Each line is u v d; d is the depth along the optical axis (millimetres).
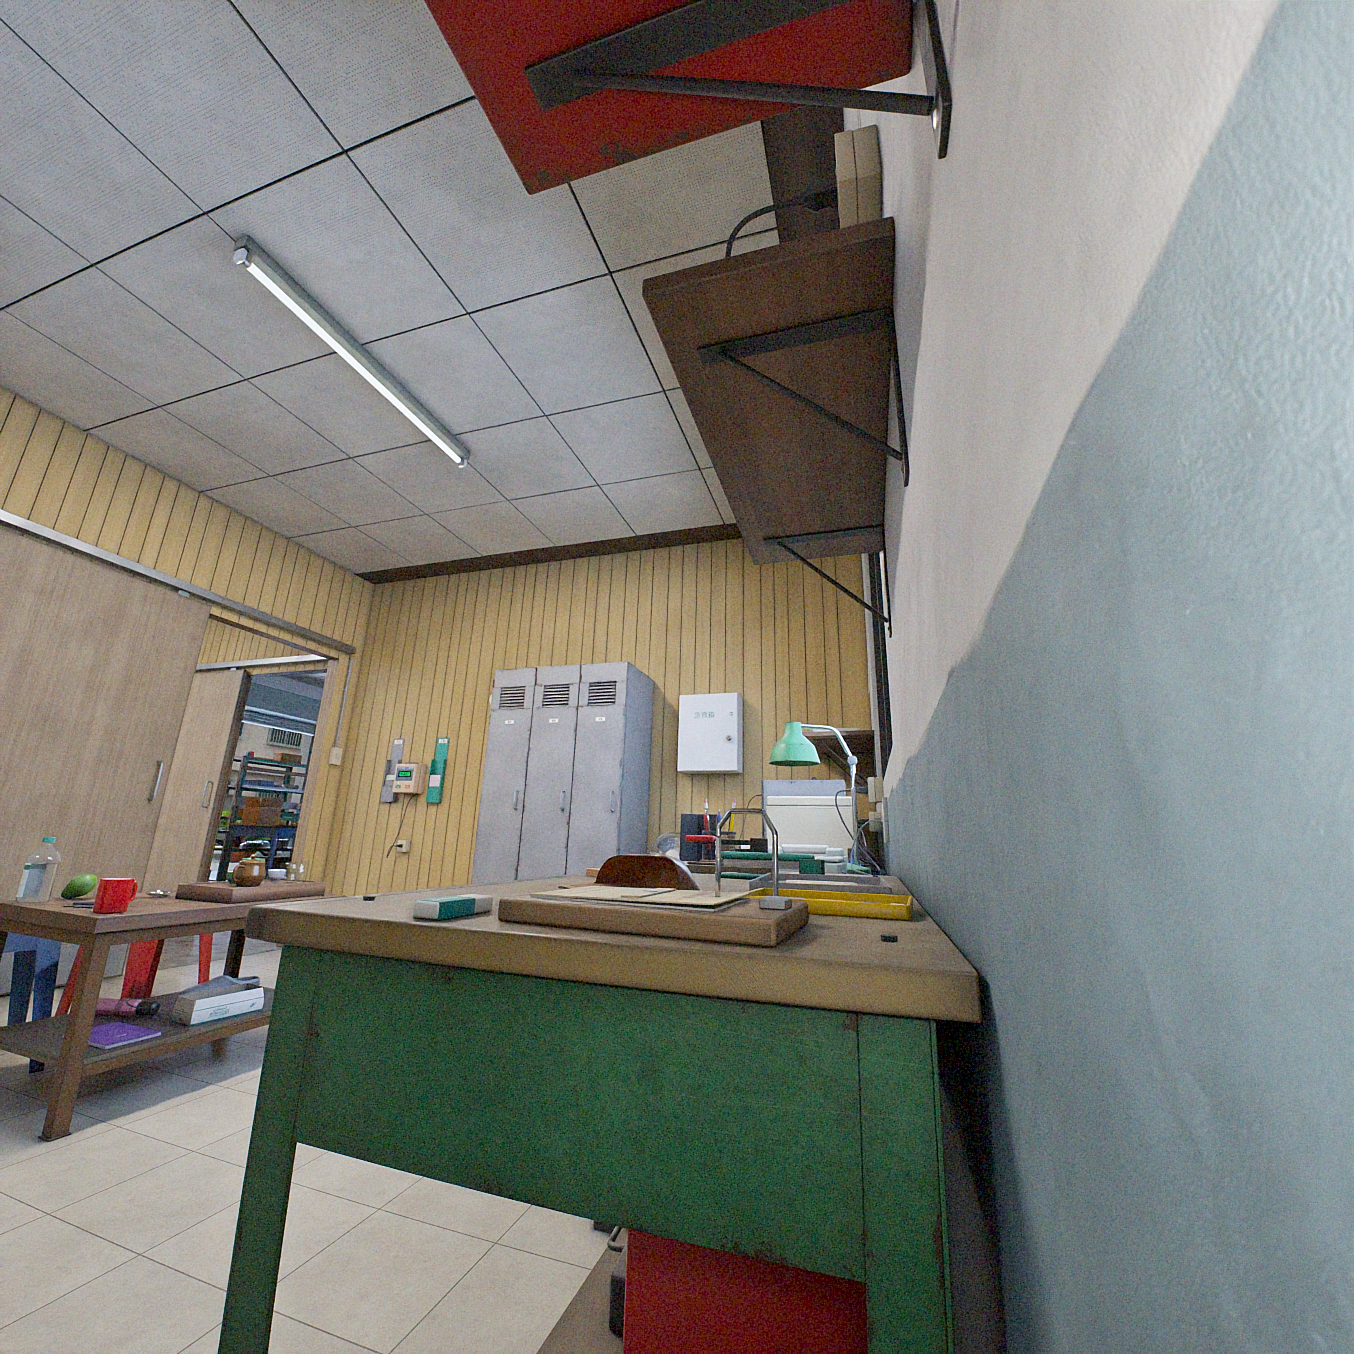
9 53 1430
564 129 384
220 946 3822
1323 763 69
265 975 3153
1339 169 60
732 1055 327
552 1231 1200
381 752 4319
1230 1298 89
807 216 1850
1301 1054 73
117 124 1600
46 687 2718
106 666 2957
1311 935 71
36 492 2749
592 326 2278
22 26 1376
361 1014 402
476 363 2477
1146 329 103
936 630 411
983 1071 306
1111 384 119
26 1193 1203
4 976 2505
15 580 2625
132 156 1686
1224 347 82
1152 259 99
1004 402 201
